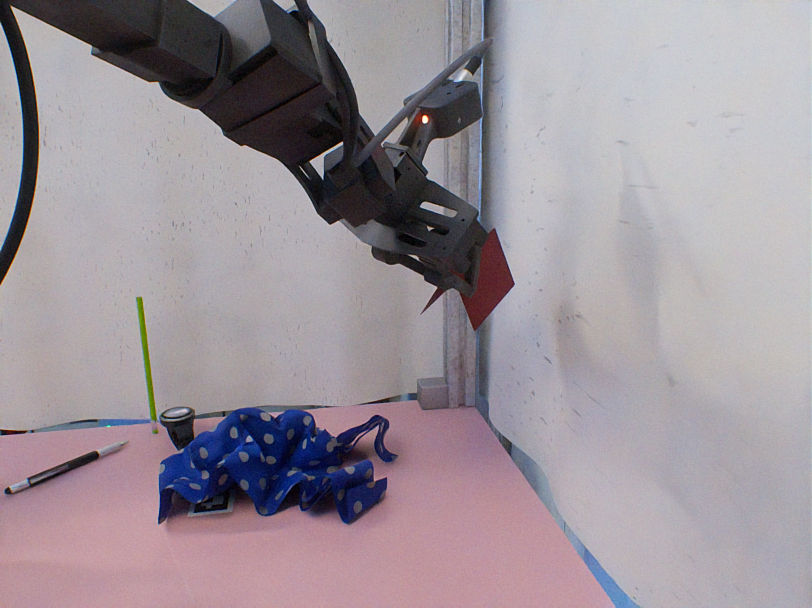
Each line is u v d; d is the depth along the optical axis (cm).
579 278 56.7
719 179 38.2
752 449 37.2
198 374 86.4
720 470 40.5
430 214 44.5
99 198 78.3
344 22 77.6
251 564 56.2
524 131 67.6
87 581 54.3
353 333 87.7
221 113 32.4
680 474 44.4
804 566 33.1
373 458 74.9
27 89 22.5
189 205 80.8
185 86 30.0
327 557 57.1
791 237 33.0
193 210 81.1
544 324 68.3
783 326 34.0
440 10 79.8
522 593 52.2
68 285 81.6
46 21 25.8
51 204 78.6
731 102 36.7
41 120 75.9
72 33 26.7
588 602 51.1
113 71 74.6
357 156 38.3
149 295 81.8
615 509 52.3
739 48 35.8
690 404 42.7
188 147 79.0
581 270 56.2
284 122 34.8
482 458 74.6
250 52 29.5
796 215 32.6
